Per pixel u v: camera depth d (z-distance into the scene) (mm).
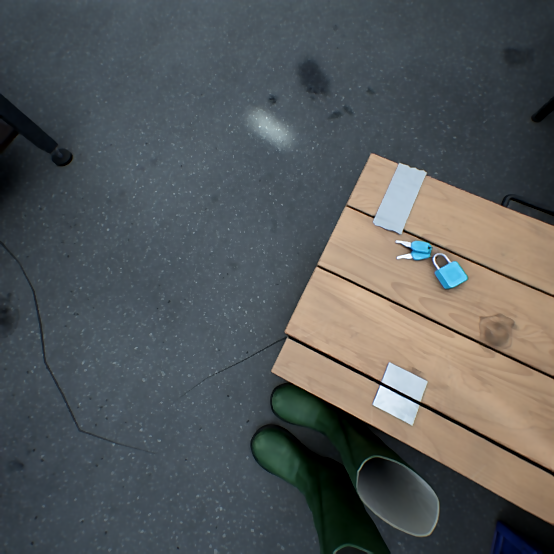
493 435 373
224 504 742
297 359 401
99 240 938
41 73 1122
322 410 717
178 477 760
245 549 718
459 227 448
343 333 409
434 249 439
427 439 373
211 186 982
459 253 438
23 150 1032
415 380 390
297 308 420
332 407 749
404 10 1179
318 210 952
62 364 839
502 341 403
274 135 1032
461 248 439
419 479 467
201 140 1032
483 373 392
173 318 868
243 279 896
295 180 983
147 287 894
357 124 1039
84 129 1053
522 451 368
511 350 400
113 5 1211
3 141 867
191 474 761
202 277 900
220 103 1074
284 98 1075
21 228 954
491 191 961
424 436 374
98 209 967
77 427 794
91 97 1090
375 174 475
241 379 820
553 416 378
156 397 811
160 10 1201
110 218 958
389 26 1159
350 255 439
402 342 405
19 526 740
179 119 1058
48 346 853
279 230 936
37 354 847
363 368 397
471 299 419
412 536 719
